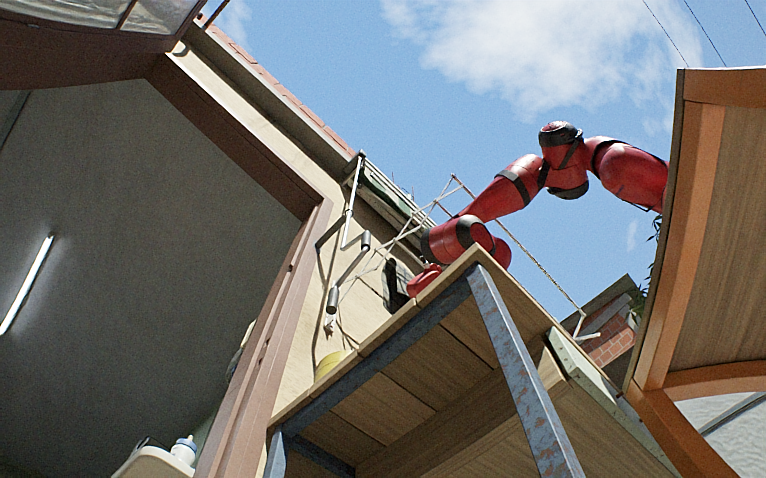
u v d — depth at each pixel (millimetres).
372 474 679
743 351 548
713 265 496
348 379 633
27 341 2804
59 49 972
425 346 639
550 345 622
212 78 1971
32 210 2427
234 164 2345
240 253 2522
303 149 2259
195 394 2909
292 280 1185
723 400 2805
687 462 416
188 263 2544
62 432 3148
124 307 2665
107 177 2358
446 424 643
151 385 2899
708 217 472
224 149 1841
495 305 478
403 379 661
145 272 2572
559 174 1096
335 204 1991
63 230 2476
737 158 445
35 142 2267
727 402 2810
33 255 2540
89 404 3013
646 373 518
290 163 1913
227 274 2565
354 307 1367
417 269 2225
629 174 761
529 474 612
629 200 806
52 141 2271
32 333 2774
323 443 713
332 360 792
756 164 448
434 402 678
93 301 2656
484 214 1111
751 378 522
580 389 549
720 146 441
